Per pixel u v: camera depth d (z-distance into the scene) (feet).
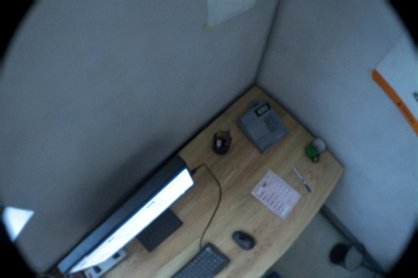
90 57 0.947
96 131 1.443
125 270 2.396
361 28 1.392
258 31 2.249
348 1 1.284
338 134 2.777
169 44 1.394
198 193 2.896
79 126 1.246
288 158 3.106
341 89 2.202
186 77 1.919
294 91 3.000
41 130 0.949
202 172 3.011
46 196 1.329
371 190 2.753
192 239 2.644
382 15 1.069
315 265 4.391
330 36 1.803
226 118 3.340
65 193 1.568
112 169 2.046
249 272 2.454
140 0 0.903
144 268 2.436
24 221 1.195
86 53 0.903
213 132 3.246
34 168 1.048
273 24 2.341
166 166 1.622
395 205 2.302
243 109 3.408
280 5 2.007
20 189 0.988
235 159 3.092
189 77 1.959
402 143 1.720
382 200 2.586
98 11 0.761
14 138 0.766
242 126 3.148
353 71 1.862
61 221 1.779
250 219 2.762
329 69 2.158
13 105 0.659
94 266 2.209
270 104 3.210
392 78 1.422
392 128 1.779
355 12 1.315
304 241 4.697
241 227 2.718
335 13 1.524
